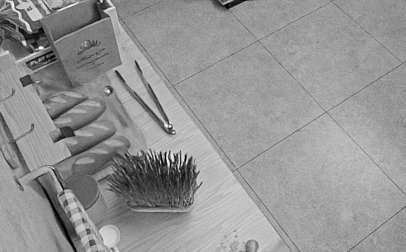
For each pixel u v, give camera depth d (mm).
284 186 2026
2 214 519
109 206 1052
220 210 1051
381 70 2399
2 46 1298
